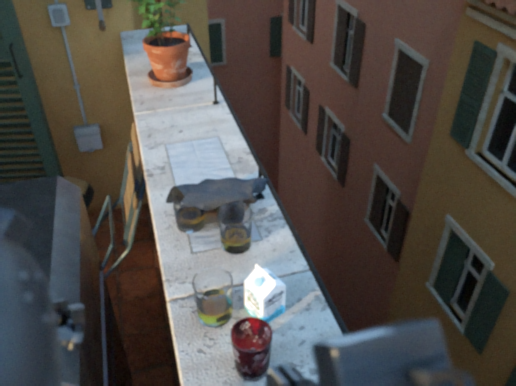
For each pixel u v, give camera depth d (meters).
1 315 0.223
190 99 1.787
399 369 0.255
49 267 1.080
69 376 0.911
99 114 2.590
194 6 6.946
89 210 2.928
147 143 1.550
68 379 0.905
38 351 0.228
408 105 11.579
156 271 2.557
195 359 0.930
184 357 0.934
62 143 2.631
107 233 2.796
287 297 1.046
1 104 2.425
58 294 1.039
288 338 0.964
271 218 1.252
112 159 2.767
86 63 2.417
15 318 0.228
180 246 1.176
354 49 13.582
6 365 0.205
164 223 1.243
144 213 2.932
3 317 0.223
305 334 0.971
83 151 2.691
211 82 1.898
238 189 1.167
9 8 1.976
